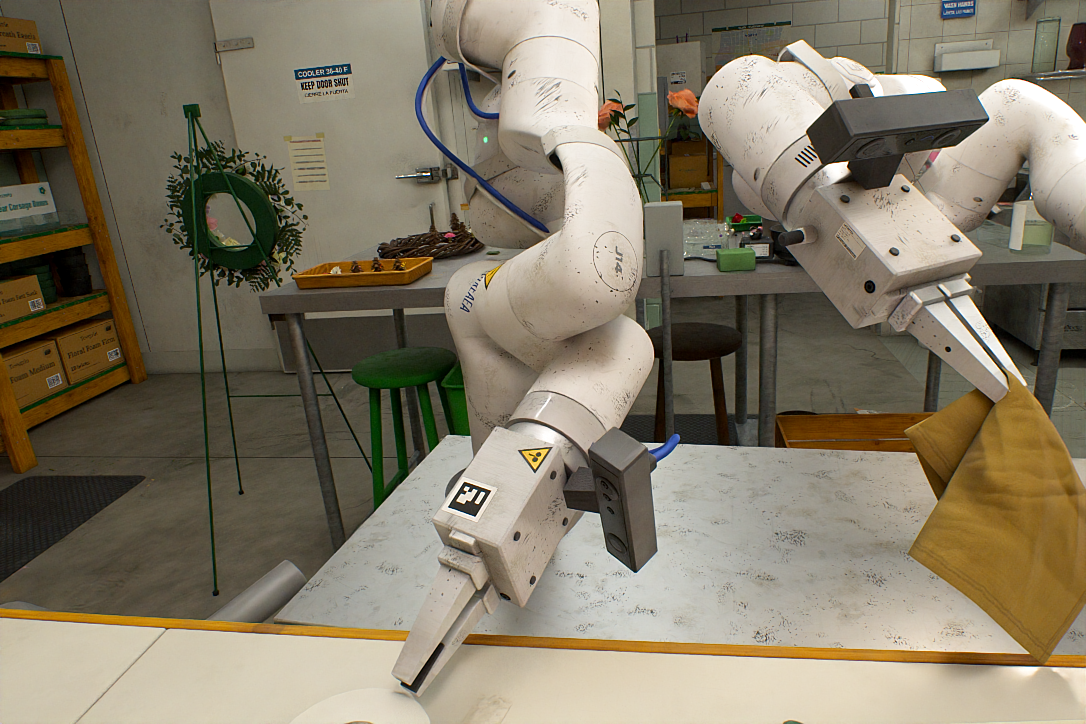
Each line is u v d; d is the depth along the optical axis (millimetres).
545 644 494
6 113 3458
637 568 510
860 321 458
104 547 2385
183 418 3523
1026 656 445
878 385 3205
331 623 699
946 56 3299
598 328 558
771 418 1606
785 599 679
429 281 1671
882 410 2943
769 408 1598
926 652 456
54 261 3995
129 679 490
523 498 451
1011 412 409
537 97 565
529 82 571
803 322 4238
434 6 617
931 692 423
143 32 3643
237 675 486
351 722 405
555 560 772
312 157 3616
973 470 416
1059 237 3015
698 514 838
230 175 2110
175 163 3851
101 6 3632
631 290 502
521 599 479
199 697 469
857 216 453
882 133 415
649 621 665
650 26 3561
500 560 442
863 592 678
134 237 4037
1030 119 750
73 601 2097
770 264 1546
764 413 1605
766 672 451
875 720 408
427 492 944
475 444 806
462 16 582
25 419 3441
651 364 577
